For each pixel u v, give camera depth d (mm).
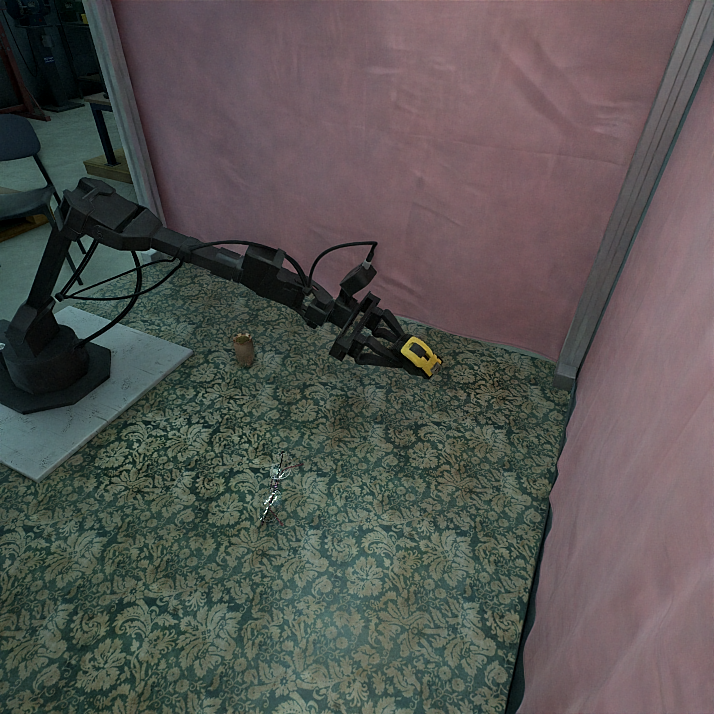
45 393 924
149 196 1257
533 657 565
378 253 1088
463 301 1062
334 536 729
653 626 265
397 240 1054
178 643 614
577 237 893
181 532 730
